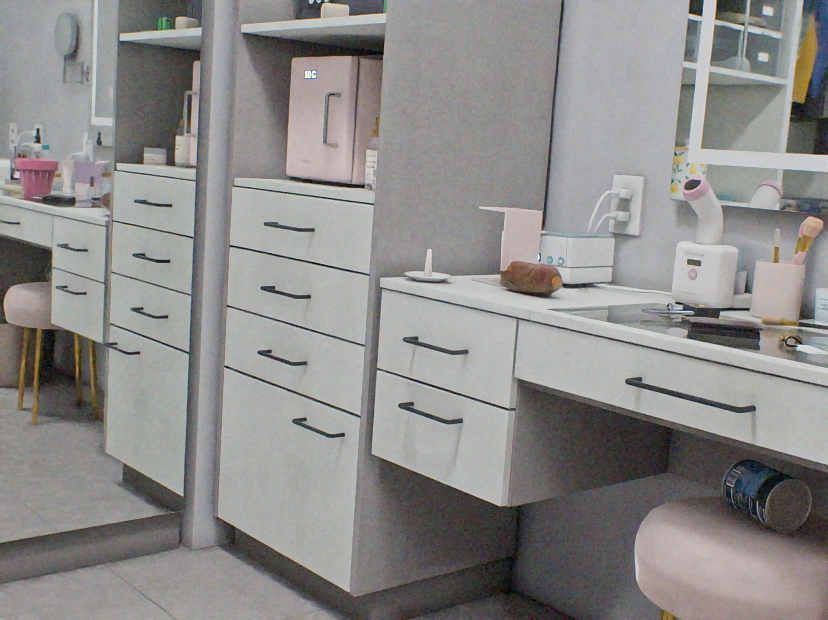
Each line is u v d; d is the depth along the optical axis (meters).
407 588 2.393
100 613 2.332
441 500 2.404
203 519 2.726
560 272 2.209
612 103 2.334
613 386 1.737
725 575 1.620
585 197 2.402
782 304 1.933
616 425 2.114
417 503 2.359
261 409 2.529
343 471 2.296
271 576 2.595
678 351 1.635
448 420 1.989
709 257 1.998
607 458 2.112
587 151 2.392
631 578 2.349
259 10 2.563
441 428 2.055
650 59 2.255
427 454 2.089
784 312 1.935
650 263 2.276
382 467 2.279
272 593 2.498
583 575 2.452
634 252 2.307
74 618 2.300
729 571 1.620
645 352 1.687
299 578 2.543
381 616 2.356
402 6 2.128
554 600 2.523
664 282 2.251
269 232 2.473
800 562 1.620
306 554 2.414
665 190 2.240
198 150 2.615
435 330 2.056
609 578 2.395
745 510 1.767
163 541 2.696
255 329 2.534
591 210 2.391
